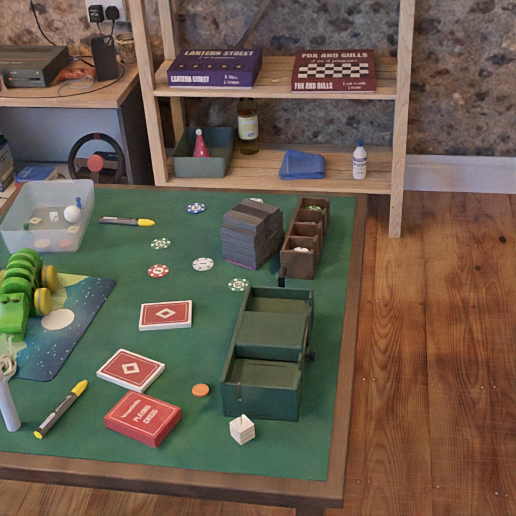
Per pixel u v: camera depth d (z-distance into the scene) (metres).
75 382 1.184
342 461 1.033
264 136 3.102
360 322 2.421
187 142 3.033
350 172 2.826
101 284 1.393
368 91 2.525
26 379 1.195
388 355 2.287
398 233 2.797
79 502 1.899
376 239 2.809
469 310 2.443
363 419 2.080
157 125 2.697
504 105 2.872
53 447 1.077
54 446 1.078
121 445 1.073
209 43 2.911
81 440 1.085
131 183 2.805
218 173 2.823
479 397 2.126
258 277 1.389
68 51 2.871
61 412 1.120
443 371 2.219
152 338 1.262
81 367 1.212
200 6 2.834
